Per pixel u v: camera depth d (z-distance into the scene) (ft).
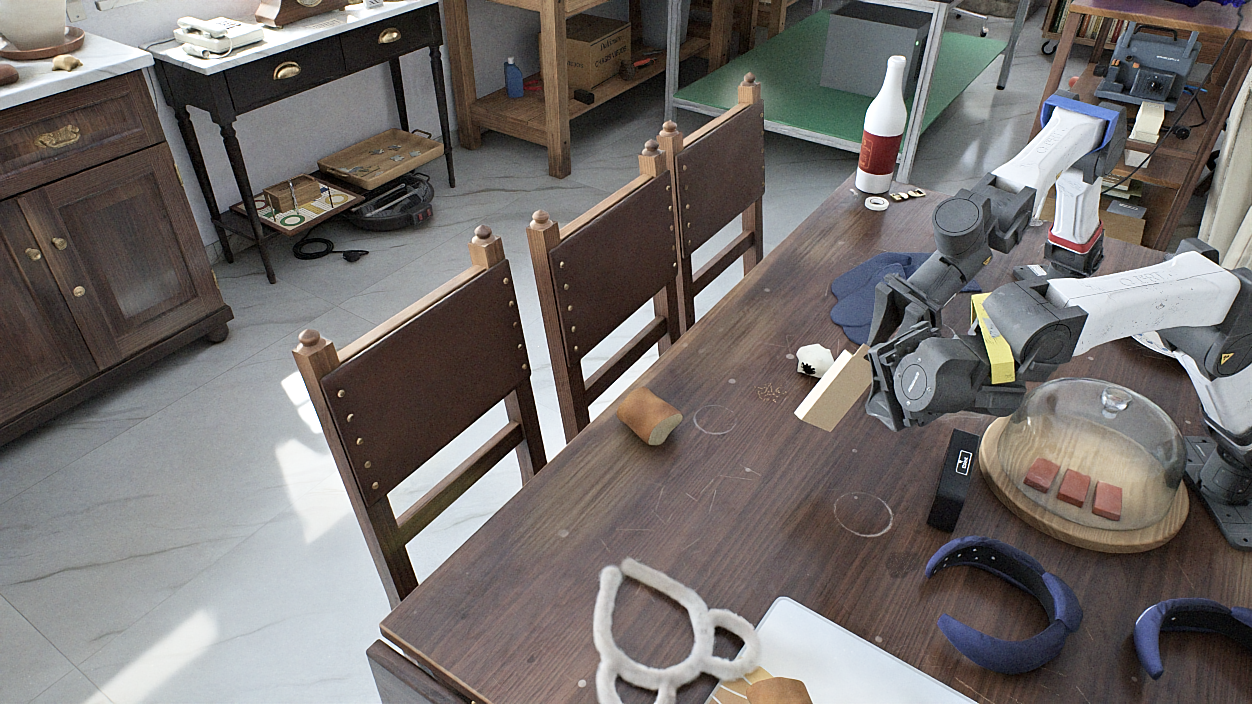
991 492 3.683
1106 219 8.599
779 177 11.758
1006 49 14.153
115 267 7.329
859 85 12.168
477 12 11.991
